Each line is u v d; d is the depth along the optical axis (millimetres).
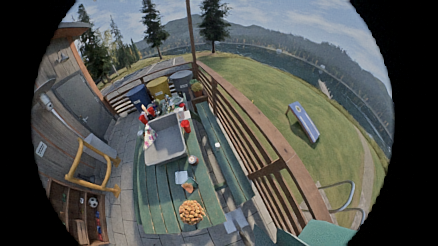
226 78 3637
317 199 216
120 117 2366
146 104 2152
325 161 1035
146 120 1043
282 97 2659
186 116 1124
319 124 1748
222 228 725
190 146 848
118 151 1498
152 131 857
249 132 898
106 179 738
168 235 597
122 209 695
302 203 710
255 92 2831
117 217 546
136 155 1060
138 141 1228
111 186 920
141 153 784
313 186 283
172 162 738
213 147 1158
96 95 1366
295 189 915
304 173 359
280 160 509
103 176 1000
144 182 588
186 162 742
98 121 1418
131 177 1156
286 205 454
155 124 905
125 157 1419
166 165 738
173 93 3009
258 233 161
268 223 671
